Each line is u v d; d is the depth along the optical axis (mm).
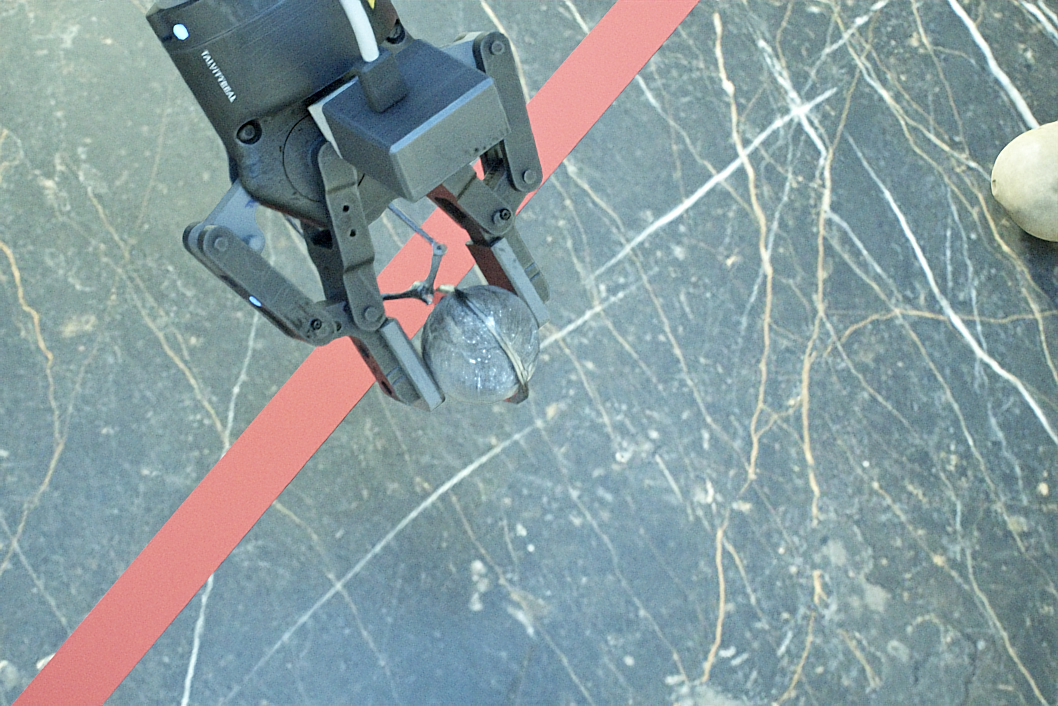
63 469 907
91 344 925
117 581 894
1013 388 954
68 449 910
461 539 912
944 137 989
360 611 899
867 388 948
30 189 944
